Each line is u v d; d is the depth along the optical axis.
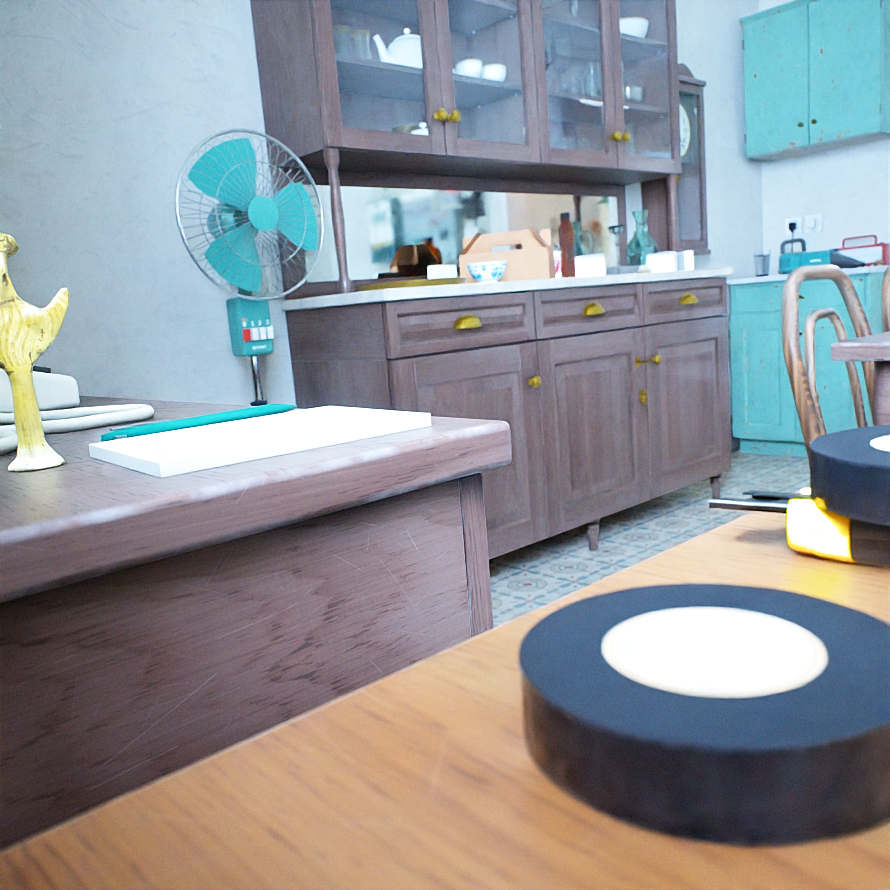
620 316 2.813
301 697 0.383
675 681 0.196
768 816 0.137
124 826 0.160
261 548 0.364
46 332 0.416
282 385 2.514
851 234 4.088
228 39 2.322
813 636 0.175
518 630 0.238
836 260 3.806
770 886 0.129
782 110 3.961
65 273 2.075
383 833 0.151
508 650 0.225
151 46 2.180
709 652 0.194
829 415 3.880
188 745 0.347
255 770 0.176
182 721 0.344
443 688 0.206
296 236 2.121
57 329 0.420
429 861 0.142
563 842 0.144
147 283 2.216
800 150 4.022
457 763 0.172
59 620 0.309
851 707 0.145
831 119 3.808
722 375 3.272
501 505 2.474
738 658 0.191
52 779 0.311
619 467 2.858
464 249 2.683
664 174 3.268
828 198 4.137
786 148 3.978
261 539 0.364
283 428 0.437
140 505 0.315
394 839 0.149
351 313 2.245
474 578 0.457
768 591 0.202
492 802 0.157
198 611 0.346
